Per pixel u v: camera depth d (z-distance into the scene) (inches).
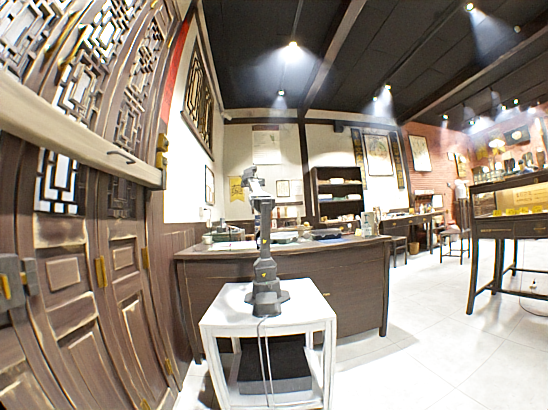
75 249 13.92
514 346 16.70
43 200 9.79
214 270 42.01
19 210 6.70
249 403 22.20
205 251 45.22
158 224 36.09
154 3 22.07
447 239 142.70
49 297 8.63
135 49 22.14
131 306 22.24
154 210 34.76
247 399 23.17
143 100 29.75
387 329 48.68
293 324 23.49
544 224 19.67
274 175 138.34
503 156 127.30
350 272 46.41
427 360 29.61
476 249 41.74
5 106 3.29
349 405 23.63
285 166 140.20
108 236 19.82
